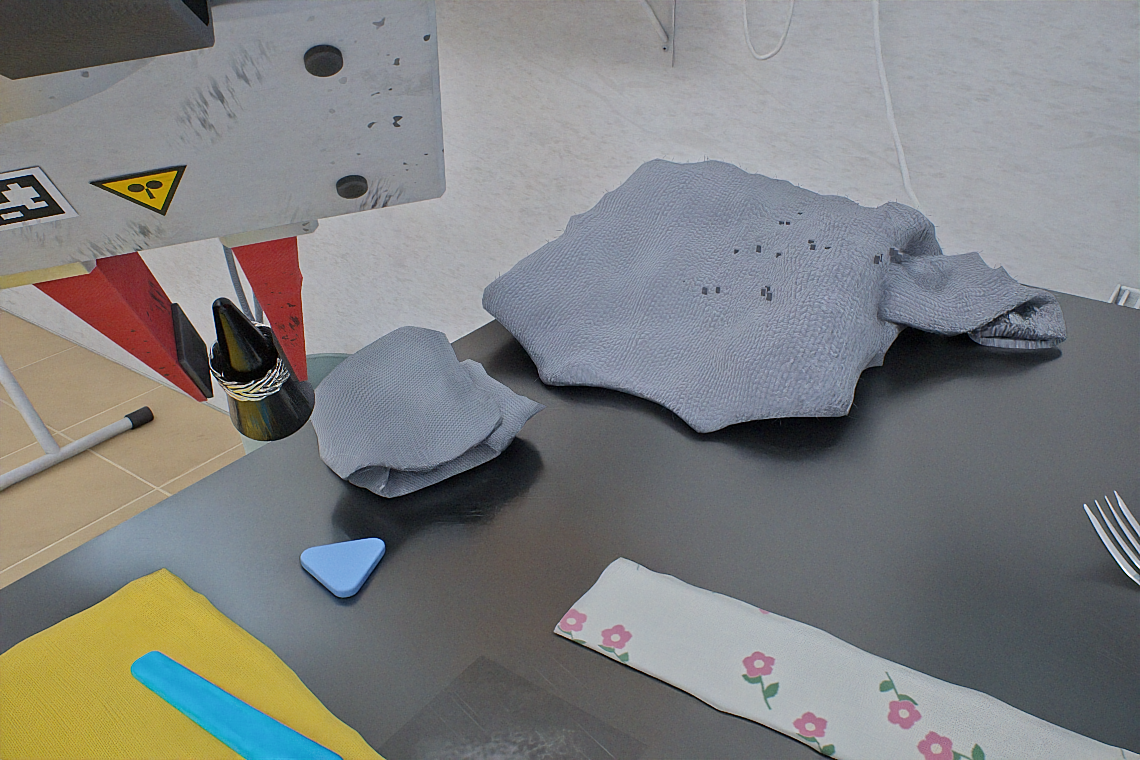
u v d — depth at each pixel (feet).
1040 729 1.165
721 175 2.259
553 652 1.296
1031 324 2.049
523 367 2.008
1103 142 2.857
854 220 2.004
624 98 3.760
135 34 0.372
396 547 1.494
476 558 1.469
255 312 5.269
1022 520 1.541
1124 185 2.868
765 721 1.186
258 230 0.687
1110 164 2.869
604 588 1.395
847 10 3.141
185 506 1.590
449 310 4.819
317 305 5.445
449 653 1.296
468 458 1.654
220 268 5.877
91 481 5.818
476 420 1.608
